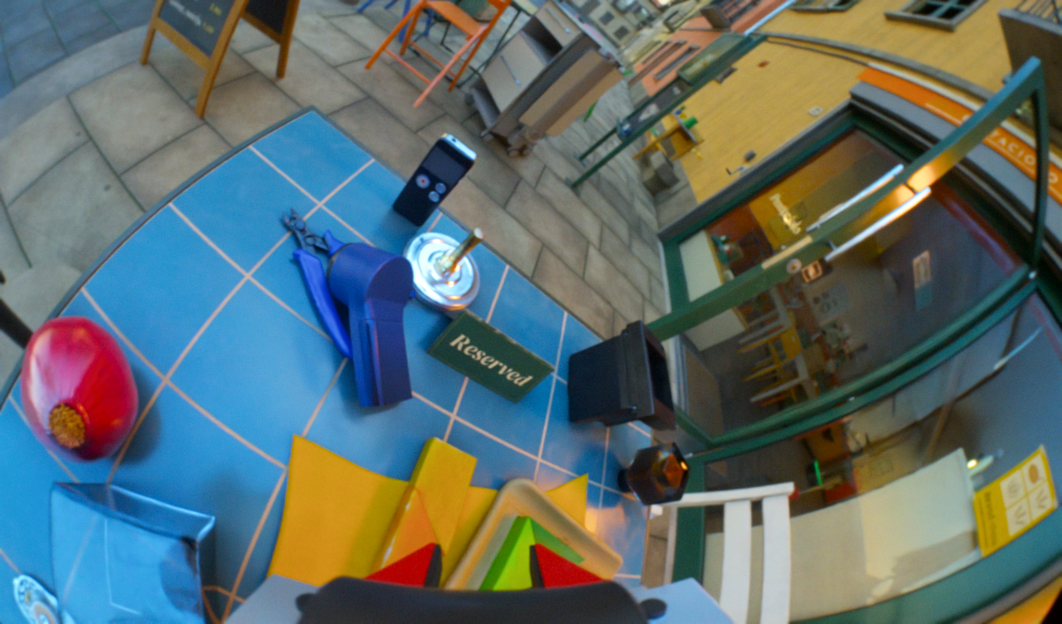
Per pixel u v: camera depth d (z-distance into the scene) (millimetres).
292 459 170
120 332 119
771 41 3970
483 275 372
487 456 269
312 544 149
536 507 257
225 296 186
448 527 199
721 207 2926
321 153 297
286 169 262
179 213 177
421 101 1698
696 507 1452
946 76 955
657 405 302
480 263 378
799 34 3350
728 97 4145
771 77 3431
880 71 1534
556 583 77
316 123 308
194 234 182
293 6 845
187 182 188
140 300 137
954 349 706
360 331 211
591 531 292
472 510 233
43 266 281
